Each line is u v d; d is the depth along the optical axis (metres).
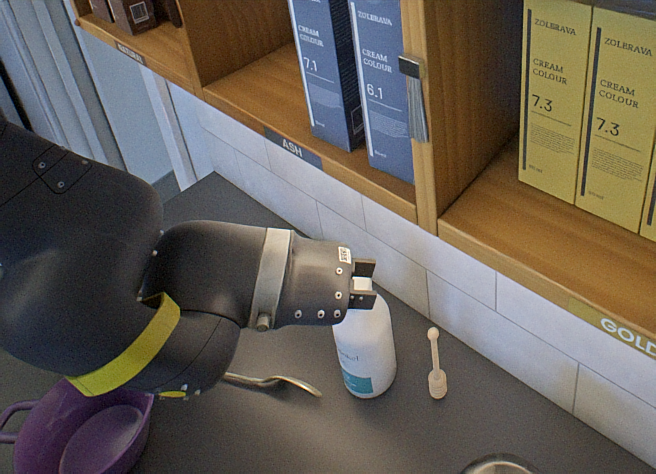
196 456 0.542
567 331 0.524
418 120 0.323
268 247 0.425
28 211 0.313
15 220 0.308
